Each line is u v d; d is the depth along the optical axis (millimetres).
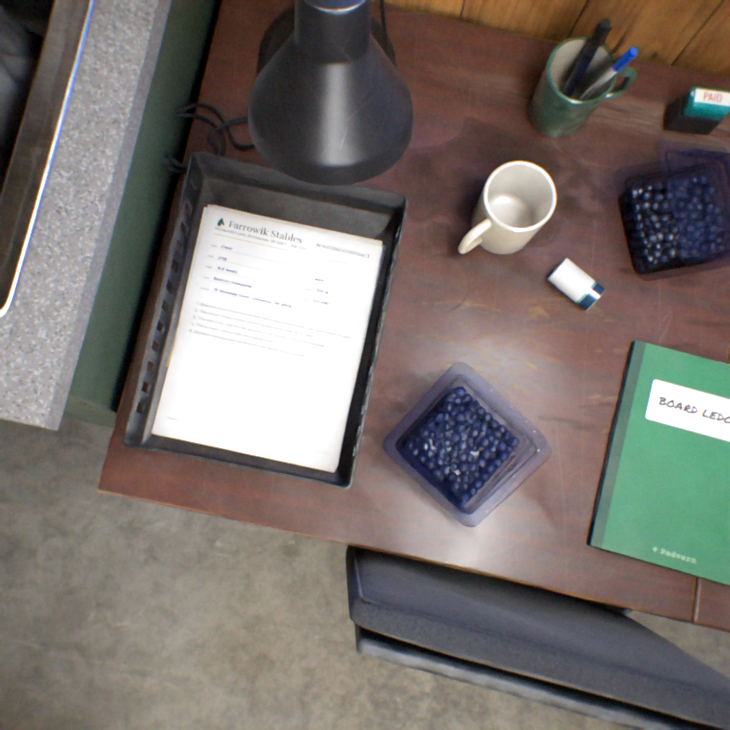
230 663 1651
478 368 998
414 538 964
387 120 639
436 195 1028
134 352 981
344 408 973
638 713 829
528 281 1017
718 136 1056
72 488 1686
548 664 808
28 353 815
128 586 1663
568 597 1215
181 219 953
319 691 1651
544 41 1065
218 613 1664
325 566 1687
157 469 961
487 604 952
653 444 979
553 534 972
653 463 976
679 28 1017
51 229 834
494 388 995
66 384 839
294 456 961
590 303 986
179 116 1022
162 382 973
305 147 633
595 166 1043
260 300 987
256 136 658
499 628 826
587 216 1033
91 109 855
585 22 1039
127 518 1683
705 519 969
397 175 1029
